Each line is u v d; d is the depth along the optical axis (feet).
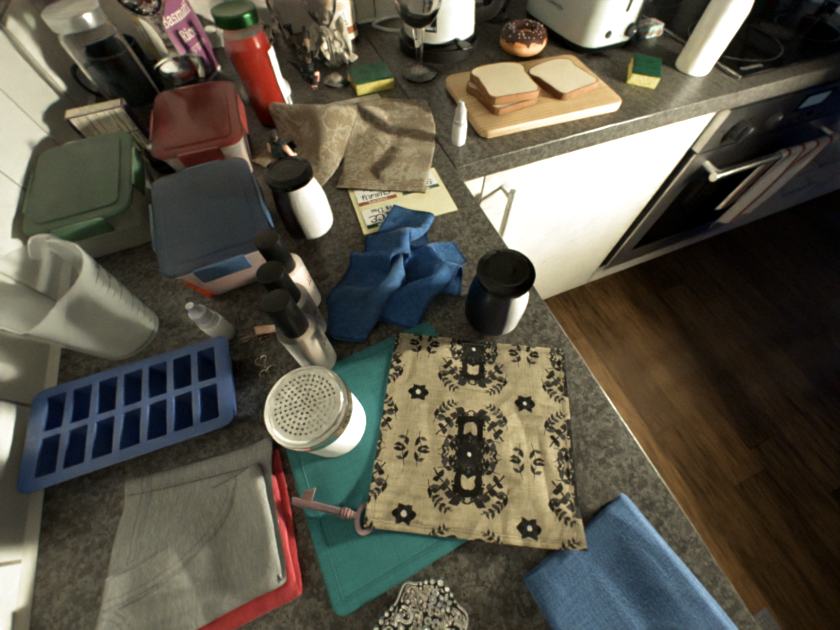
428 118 1.962
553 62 2.114
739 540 3.440
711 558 0.959
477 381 1.201
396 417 1.136
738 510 3.570
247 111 2.016
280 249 1.050
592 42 2.266
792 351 4.458
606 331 4.598
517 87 1.893
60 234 1.270
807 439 3.918
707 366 4.356
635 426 3.993
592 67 2.271
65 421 1.039
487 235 1.545
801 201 5.036
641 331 4.599
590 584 0.908
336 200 1.652
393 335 1.300
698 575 0.941
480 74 1.960
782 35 2.472
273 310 0.897
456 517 0.996
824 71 2.307
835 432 3.955
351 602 0.903
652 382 4.253
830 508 3.574
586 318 4.695
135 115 1.733
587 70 2.151
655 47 2.415
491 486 1.035
